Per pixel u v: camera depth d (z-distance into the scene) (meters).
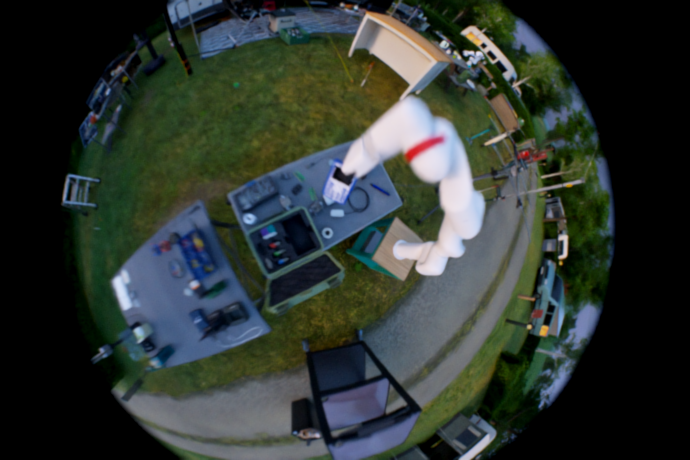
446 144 0.223
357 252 1.210
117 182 0.769
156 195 1.018
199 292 0.536
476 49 2.171
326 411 0.676
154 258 0.486
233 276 0.605
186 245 0.542
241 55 1.285
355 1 1.667
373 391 0.772
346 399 0.721
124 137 0.750
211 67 1.159
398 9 1.844
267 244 0.687
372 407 0.761
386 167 1.662
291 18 1.173
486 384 2.662
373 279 1.538
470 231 0.339
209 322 0.515
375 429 0.377
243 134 1.302
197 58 1.071
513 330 3.027
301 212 0.735
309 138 1.471
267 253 0.685
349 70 1.676
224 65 1.224
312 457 1.000
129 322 0.341
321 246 0.748
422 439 1.733
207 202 1.192
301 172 0.831
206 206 1.189
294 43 1.473
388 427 0.374
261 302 0.830
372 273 1.539
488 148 2.511
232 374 1.076
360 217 0.896
